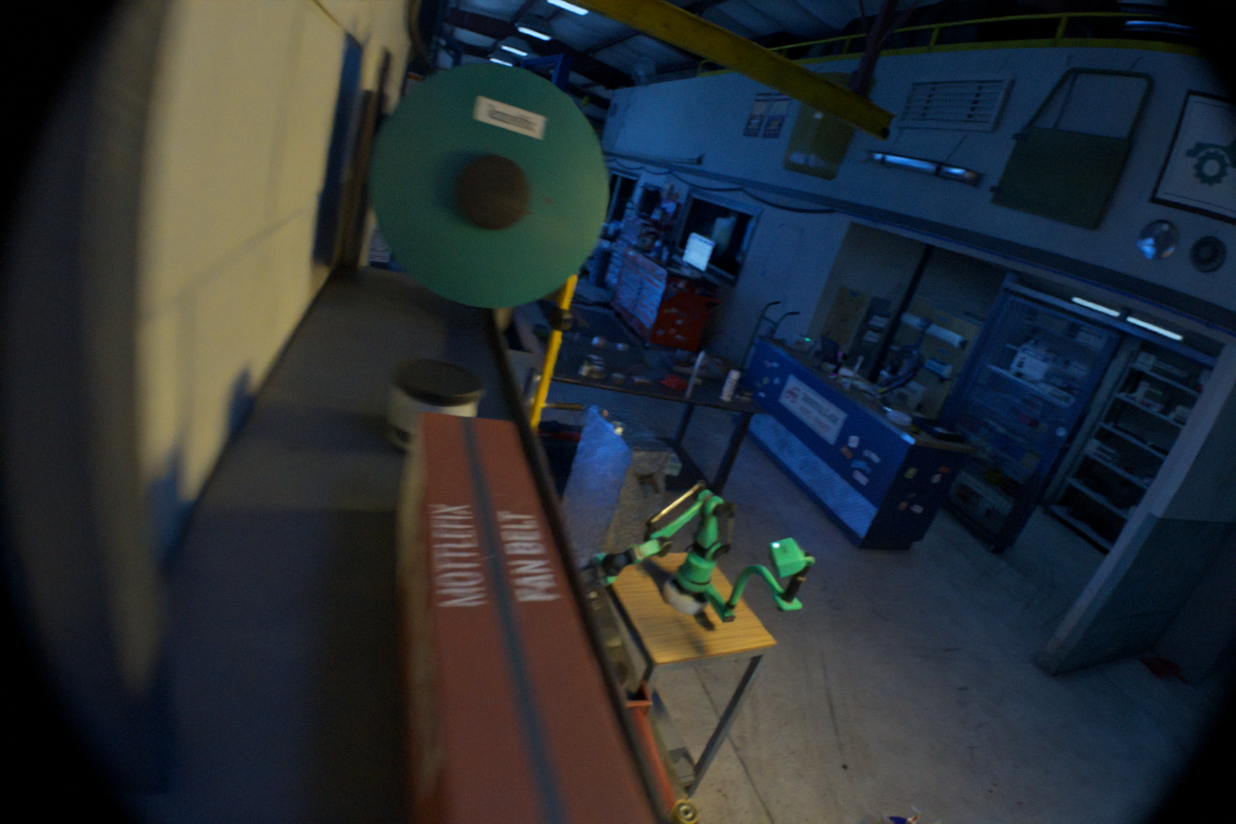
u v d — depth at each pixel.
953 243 4.599
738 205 7.816
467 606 0.263
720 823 1.953
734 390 3.947
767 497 4.591
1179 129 3.009
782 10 7.890
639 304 7.824
